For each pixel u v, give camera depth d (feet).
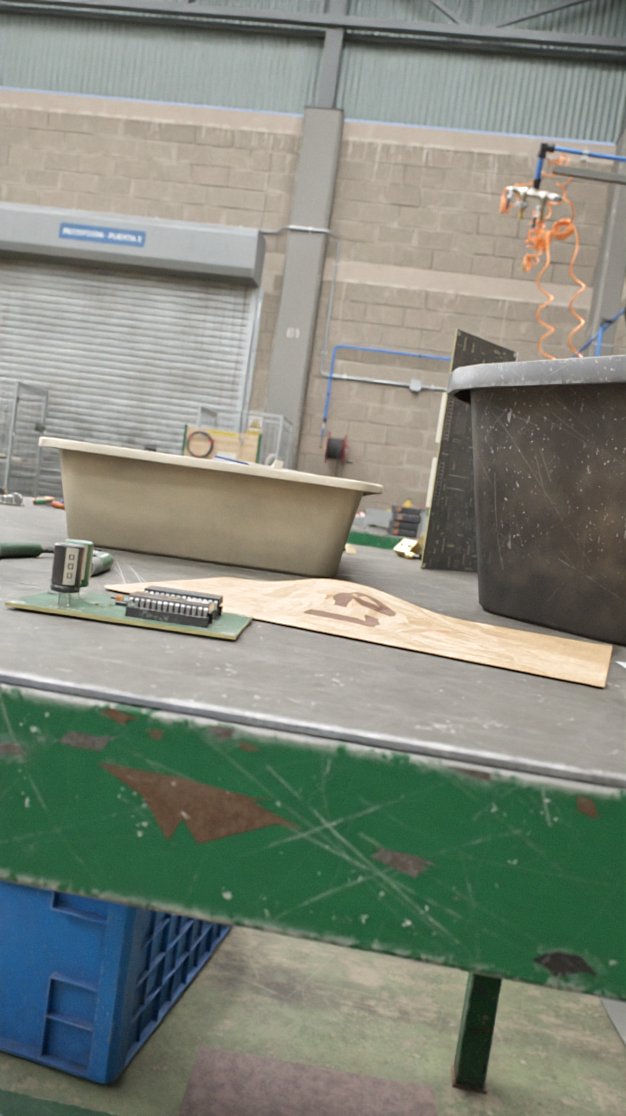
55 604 1.238
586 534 1.817
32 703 0.844
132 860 0.841
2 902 4.514
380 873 0.813
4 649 0.947
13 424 26.733
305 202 28.097
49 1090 4.281
